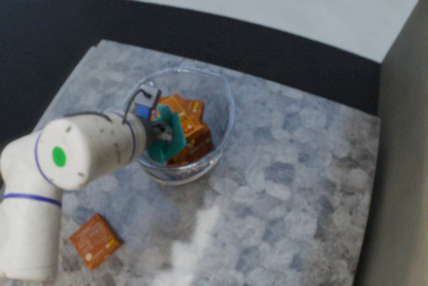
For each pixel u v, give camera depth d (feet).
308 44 6.930
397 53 5.460
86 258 2.435
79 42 7.253
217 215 2.738
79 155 1.037
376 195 4.640
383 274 3.333
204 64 3.569
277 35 7.076
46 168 1.098
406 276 2.769
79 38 7.332
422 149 3.454
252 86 3.398
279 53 6.786
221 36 7.081
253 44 6.931
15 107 6.347
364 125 3.140
